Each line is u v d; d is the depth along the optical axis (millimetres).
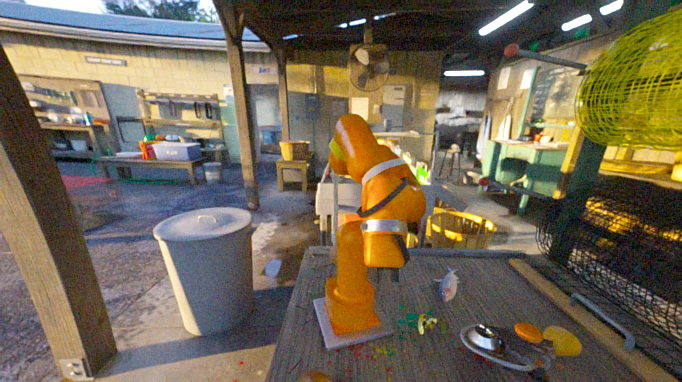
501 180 4211
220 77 6740
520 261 1045
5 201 1198
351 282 689
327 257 1090
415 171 2047
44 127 6585
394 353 663
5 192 1186
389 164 511
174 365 1547
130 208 3905
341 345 671
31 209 1208
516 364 606
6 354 1692
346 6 4000
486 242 1886
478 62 8858
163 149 4948
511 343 600
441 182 5579
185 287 1593
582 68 939
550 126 3792
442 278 963
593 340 734
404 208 458
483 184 1056
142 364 1563
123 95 6910
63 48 6636
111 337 1577
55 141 6822
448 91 10689
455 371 626
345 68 6646
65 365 1468
